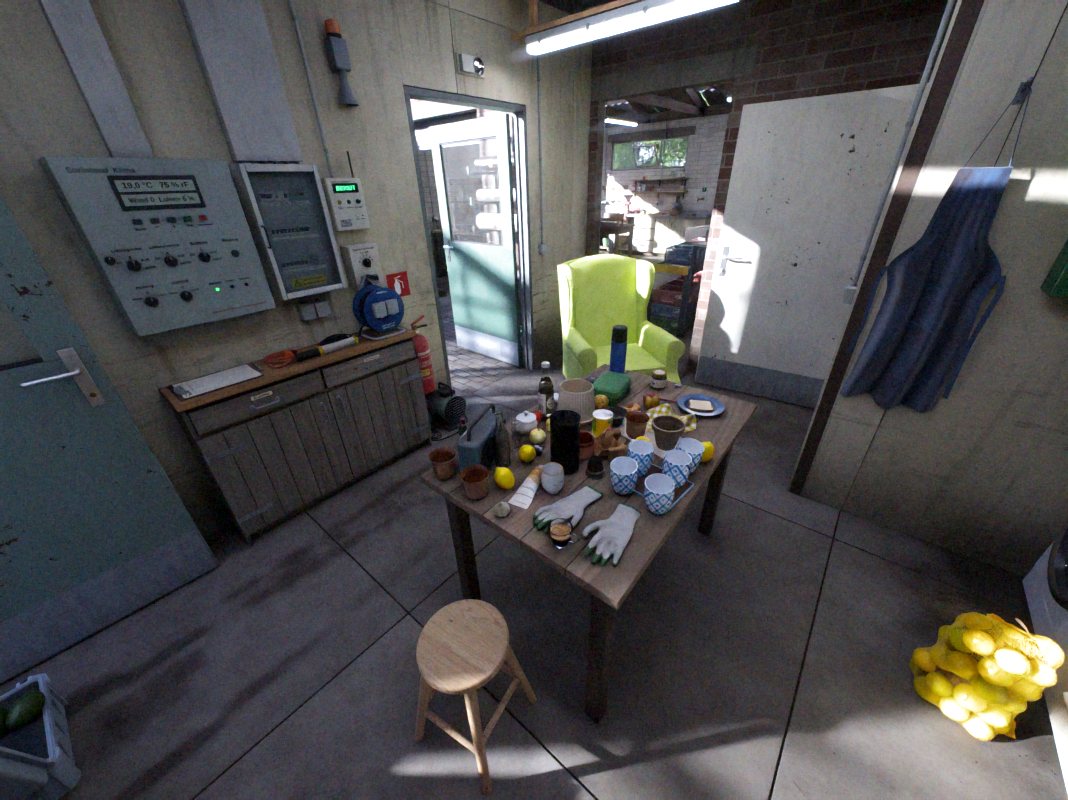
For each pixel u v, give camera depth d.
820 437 2.125
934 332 1.620
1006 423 1.659
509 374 3.894
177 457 1.960
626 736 1.335
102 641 1.672
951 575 1.831
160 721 1.413
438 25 2.323
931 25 2.207
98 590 1.655
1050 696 1.273
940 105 1.452
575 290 3.009
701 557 1.953
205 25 1.584
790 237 2.790
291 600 1.812
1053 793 1.190
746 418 1.651
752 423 2.996
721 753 1.289
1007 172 1.373
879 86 2.409
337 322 2.363
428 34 2.295
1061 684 1.248
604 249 10.727
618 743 1.319
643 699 1.428
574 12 3.069
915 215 1.594
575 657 1.560
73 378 1.426
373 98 2.170
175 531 1.794
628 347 3.175
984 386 1.657
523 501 1.253
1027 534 1.751
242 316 1.918
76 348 1.410
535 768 1.269
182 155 1.679
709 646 1.583
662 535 1.122
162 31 1.544
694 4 1.935
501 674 1.513
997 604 1.710
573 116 3.380
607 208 10.491
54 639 1.599
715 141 8.461
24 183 1.404
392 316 2.352
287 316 2.151
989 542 1.845
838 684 1.454
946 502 1.888
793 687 1.449
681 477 1.247
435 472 1.347
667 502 1.146
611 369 1.980
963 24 1.356
